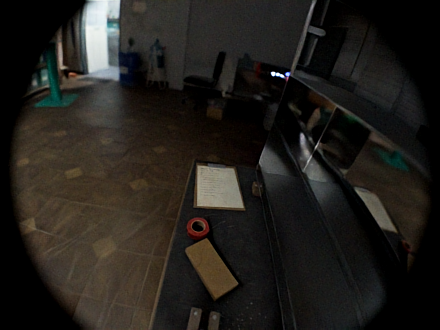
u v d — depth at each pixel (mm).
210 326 285
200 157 1994
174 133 2322
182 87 3907
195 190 616
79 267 913
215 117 2959
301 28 3283
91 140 1884
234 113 3141
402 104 364
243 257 461
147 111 2729
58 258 915
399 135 217
